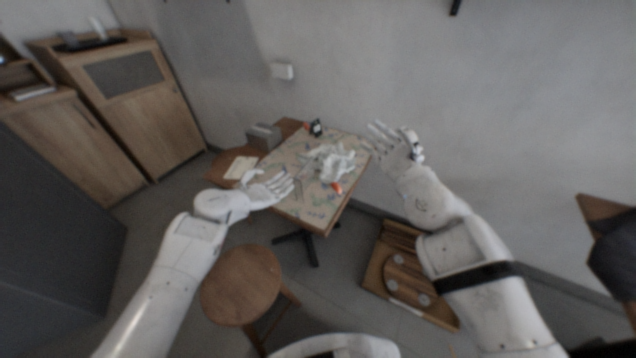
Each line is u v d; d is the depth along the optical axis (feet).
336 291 3.809
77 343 3.353
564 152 2.517
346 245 4.465
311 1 2.860
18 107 3.565
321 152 2.869
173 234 1.214
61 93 3.927
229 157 3.183
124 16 5.032
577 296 3.611
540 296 3.659
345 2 2.676
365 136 1.611
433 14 2.340
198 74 4.999
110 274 3.967
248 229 4.823
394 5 2.457
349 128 3.824
